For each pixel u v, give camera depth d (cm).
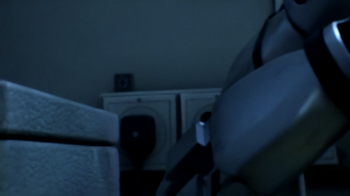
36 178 42.5
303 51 44.1
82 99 91.1
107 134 61.9
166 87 89.8
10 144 38.7
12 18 93.2
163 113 85.6
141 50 90.6
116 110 86.3
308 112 40.6
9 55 92.8
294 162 41.2
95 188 56.8
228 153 41.9
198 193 43.4
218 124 44.6
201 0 90.1
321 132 41.0
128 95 87.2
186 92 86.3
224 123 44.1
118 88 90.3
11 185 38.4
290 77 42.6
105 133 61.2
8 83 38.8
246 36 89.0
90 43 91.5
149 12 90.8
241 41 89.0
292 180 41.9
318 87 40.9
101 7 91.7
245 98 44.5
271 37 54.5
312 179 86.6
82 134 53.5
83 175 53.3
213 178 44.6
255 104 43.2
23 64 92.5
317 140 41.1
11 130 38.9
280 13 56.3
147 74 90.2
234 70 57.6
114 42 91.1
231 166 41.6
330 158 82.7
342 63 40.3
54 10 92.5
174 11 90.4
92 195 55.8
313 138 40.9
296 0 56.9
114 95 87.5
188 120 85.1
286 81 42.6
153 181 89.1
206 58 89.4
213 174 44.4
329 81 40.3
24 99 41.0
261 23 88.9
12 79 92.5
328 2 51.6
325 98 40.8
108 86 90.8
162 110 85.6
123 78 90.0
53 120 46.4
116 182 64.7
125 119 83.6
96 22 91.6
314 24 52.6
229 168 41.7
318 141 41.1
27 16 92.9
